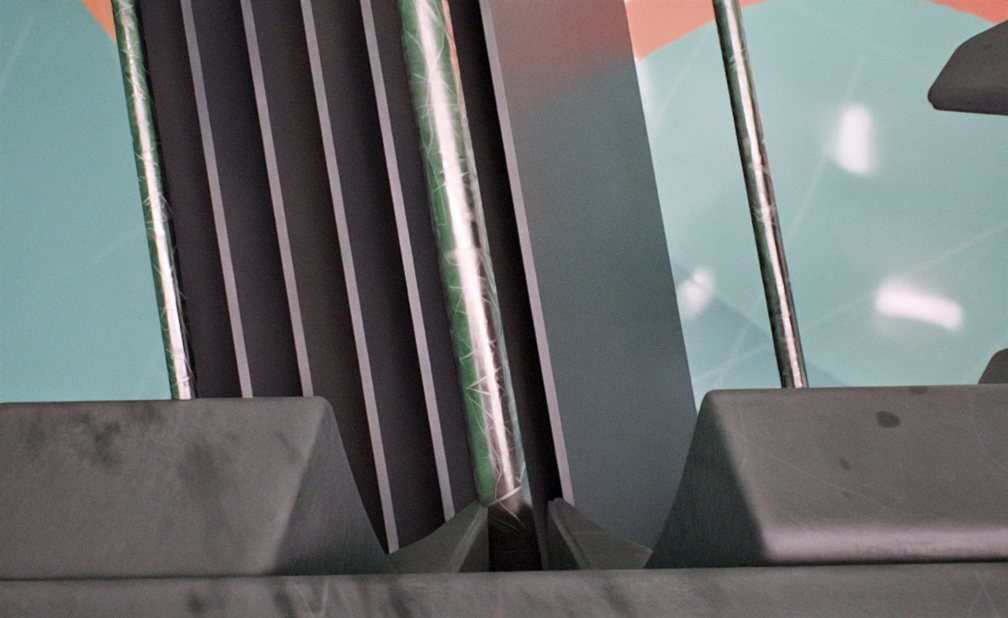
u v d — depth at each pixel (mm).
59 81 319
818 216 321
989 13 325
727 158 321
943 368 319
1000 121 323
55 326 315
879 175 322
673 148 321
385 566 58
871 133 322
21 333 315
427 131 144
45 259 316
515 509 141
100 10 320
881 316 320
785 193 321
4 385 314
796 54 323
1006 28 118
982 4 325
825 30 324
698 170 321
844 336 319
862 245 321
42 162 317
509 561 141
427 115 144
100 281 316
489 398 142
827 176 321
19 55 319
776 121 322
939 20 325
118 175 318
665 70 322
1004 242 321
